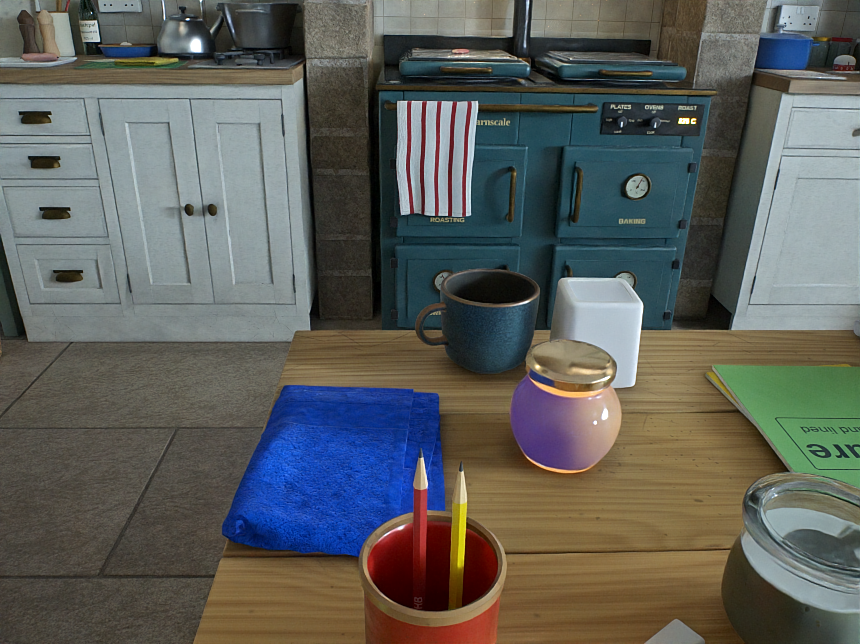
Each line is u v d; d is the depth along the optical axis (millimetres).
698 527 504
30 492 1667
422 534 338
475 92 2026
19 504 1626
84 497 1655
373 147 2649
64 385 2134
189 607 1360
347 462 543
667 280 2251
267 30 2277
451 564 334
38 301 2332
